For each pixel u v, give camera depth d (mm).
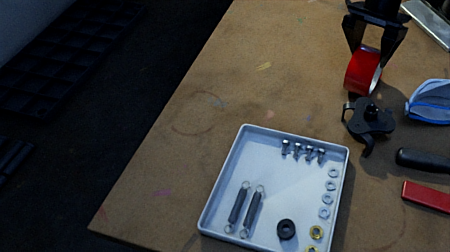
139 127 1752
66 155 1655
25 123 1779
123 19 2305
